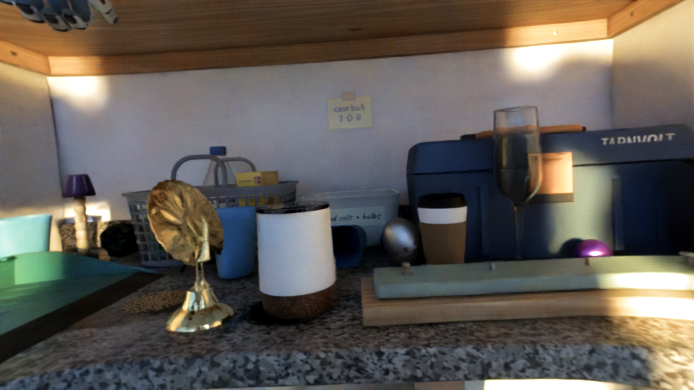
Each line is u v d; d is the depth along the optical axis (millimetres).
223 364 320
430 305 357
